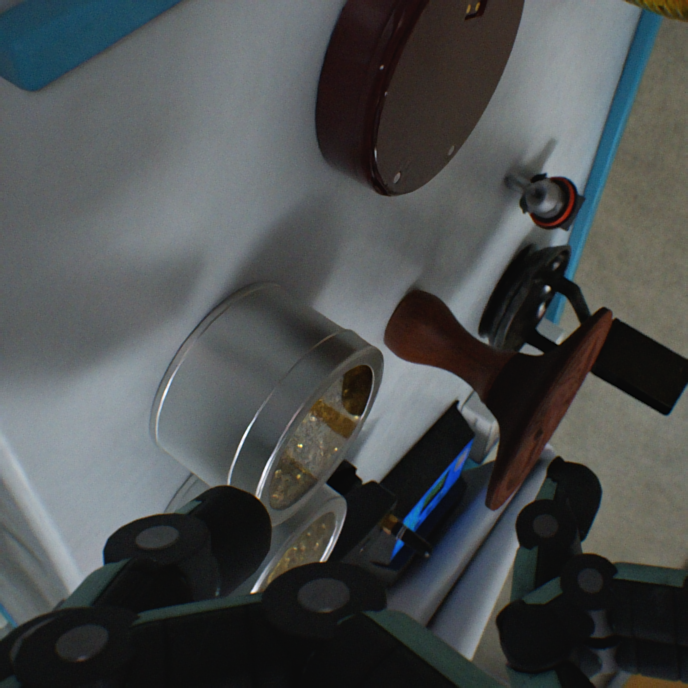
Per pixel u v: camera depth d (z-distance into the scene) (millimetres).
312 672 151
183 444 288
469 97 324
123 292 246
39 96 188
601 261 860
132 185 226
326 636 154
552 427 455
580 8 452
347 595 164
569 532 351
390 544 590
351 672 147
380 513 472
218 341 285
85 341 242
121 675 150
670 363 581
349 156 286
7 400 228
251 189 274
